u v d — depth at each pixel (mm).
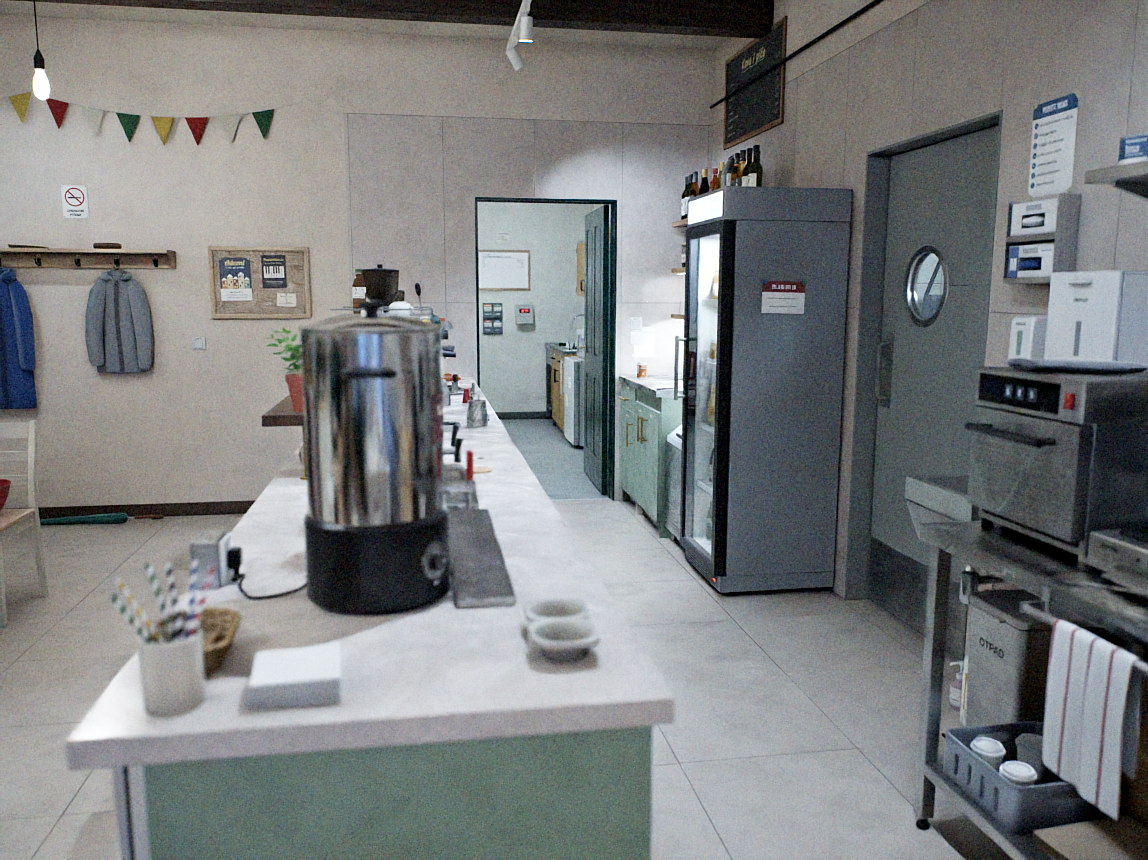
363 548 1592
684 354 4842
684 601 4422
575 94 6096
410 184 6009
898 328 4100
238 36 5705
